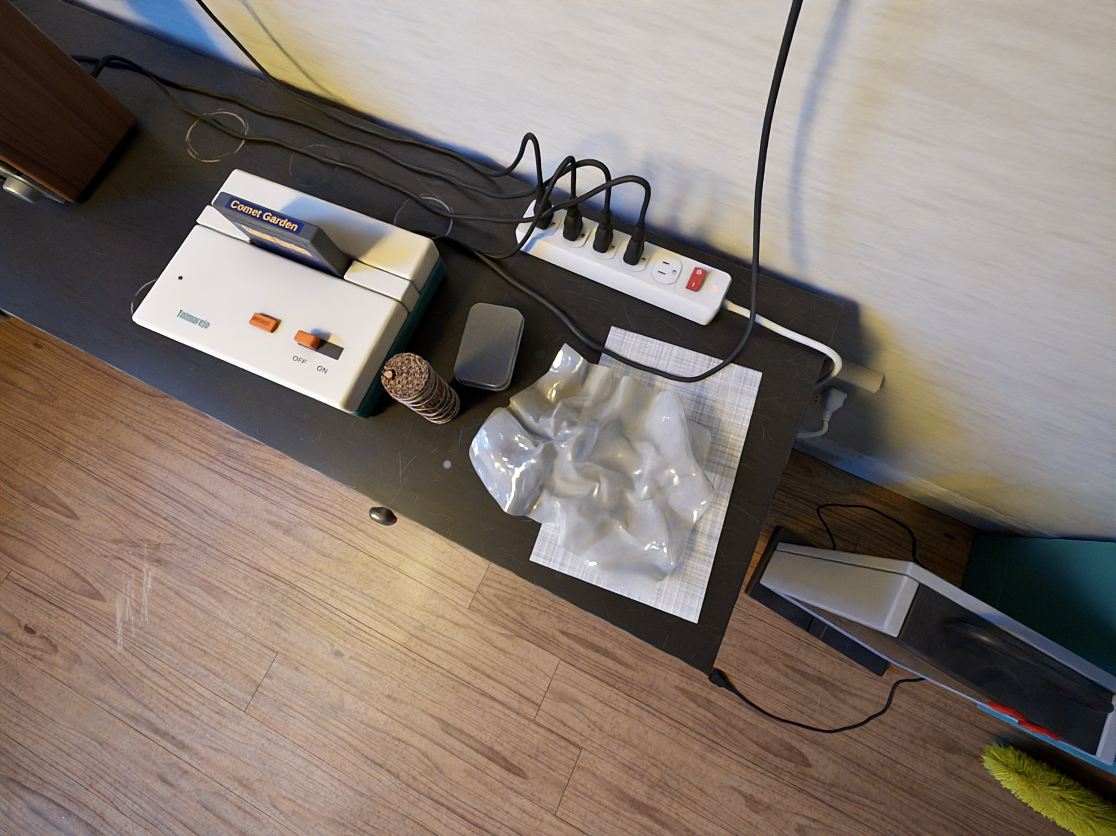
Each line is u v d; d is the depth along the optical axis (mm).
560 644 849
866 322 496
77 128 471
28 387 1013
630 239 396
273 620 876
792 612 823
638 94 368
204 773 816
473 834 780
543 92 408
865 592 564
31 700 856
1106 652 605
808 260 451
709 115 357
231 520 926
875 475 861
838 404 589
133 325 460
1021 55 247
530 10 345
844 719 805
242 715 837
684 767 795
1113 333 376
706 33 305
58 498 949
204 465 957
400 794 798
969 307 416
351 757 815
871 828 765
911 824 765
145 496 944
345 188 494
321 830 789
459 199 486
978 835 758
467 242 472
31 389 1012
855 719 804
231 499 937
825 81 299
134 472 958
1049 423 516
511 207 481
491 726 820
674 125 379
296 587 890
